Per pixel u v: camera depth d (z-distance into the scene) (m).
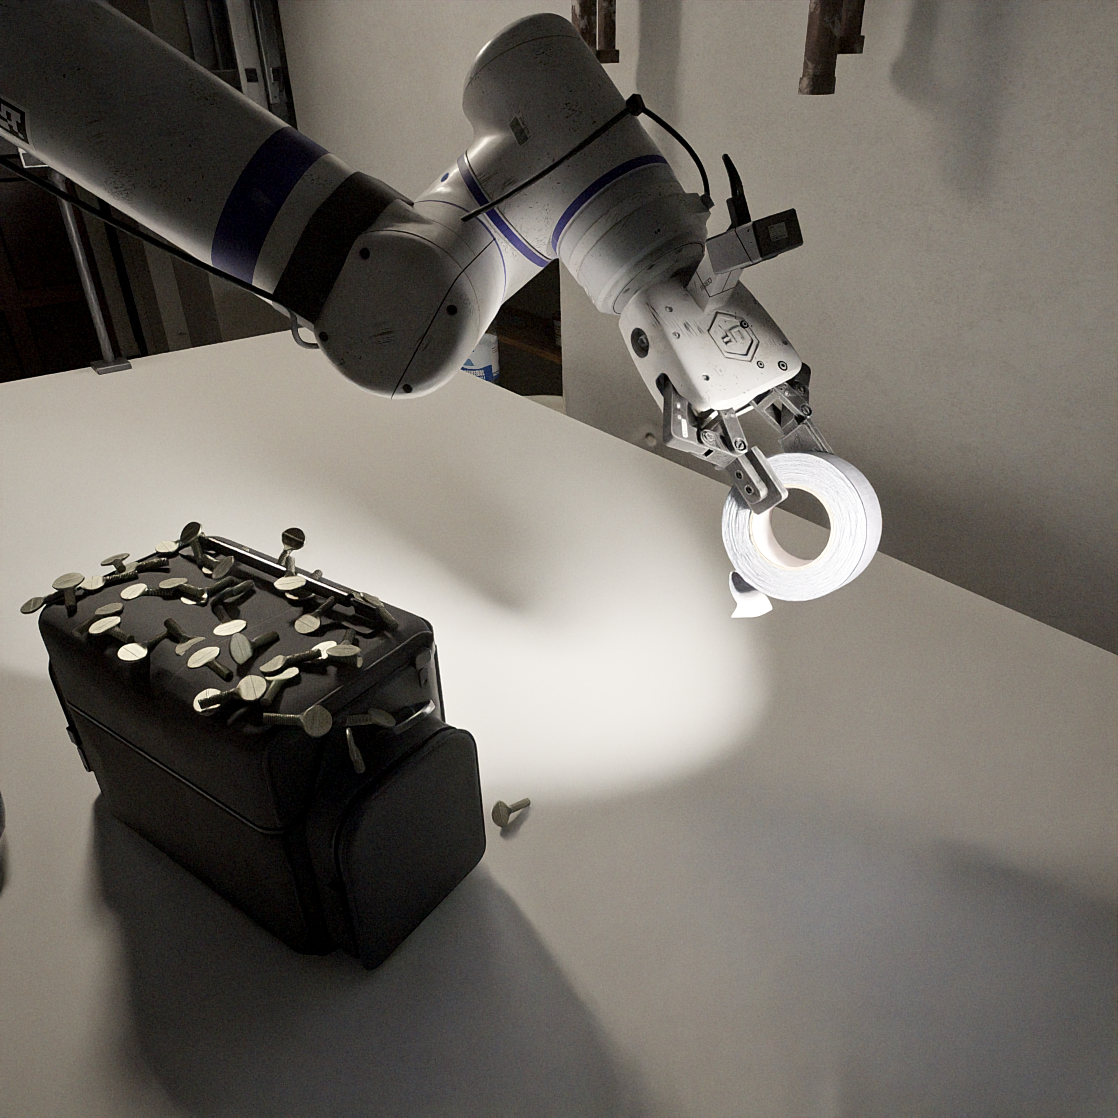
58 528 1.055
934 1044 0.473
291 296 0.501
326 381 1.535
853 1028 0.482
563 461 1.192
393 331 0.509
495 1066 0.469
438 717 0.554
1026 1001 0.493
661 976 0.513
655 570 0.927
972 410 0.953
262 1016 0.498
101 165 0.490
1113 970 0.509
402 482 1.146
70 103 0.474
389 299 0.500
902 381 1.012
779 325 1.134
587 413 1.548
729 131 1.104
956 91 0.863
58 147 0.490
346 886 0.467
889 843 0.595
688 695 0.741
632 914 0.551
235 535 1.025
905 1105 0.446
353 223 0.495
